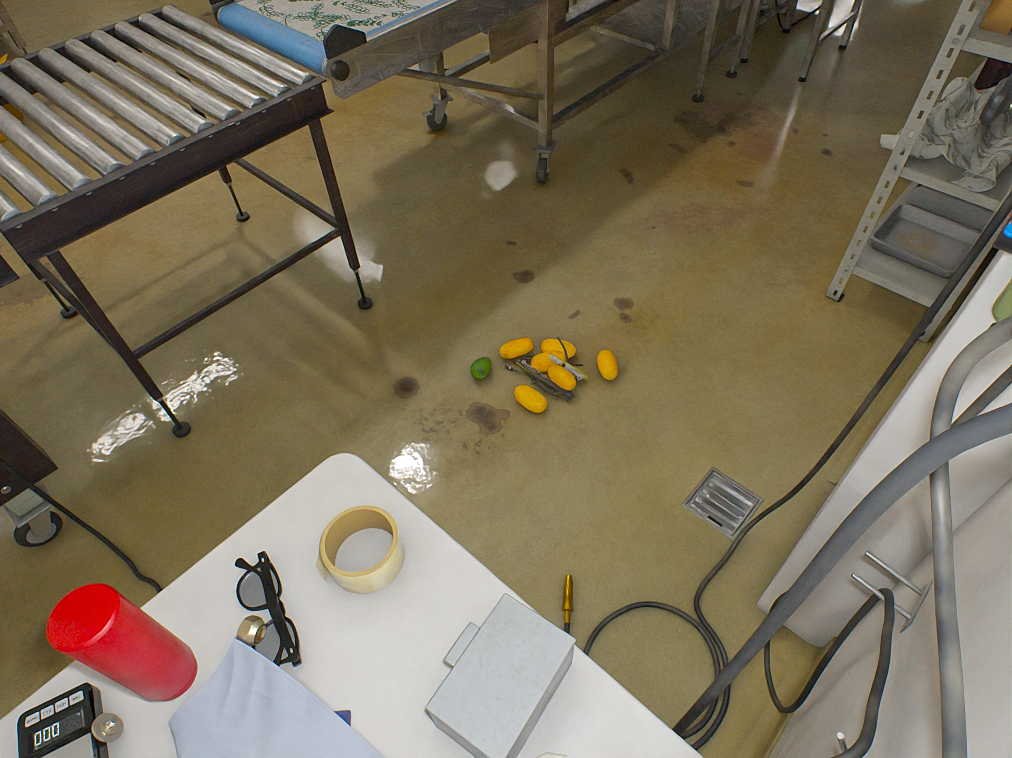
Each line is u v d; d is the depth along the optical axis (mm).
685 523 1619
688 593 1507
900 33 3291
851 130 2734
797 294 2121
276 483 1724
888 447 956
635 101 2936
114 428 1854
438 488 1701
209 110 1526
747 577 1527
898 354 1037
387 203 2499
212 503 1692
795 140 2697
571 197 2491
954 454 276
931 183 1696
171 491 1718
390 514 801
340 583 727
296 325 2095
